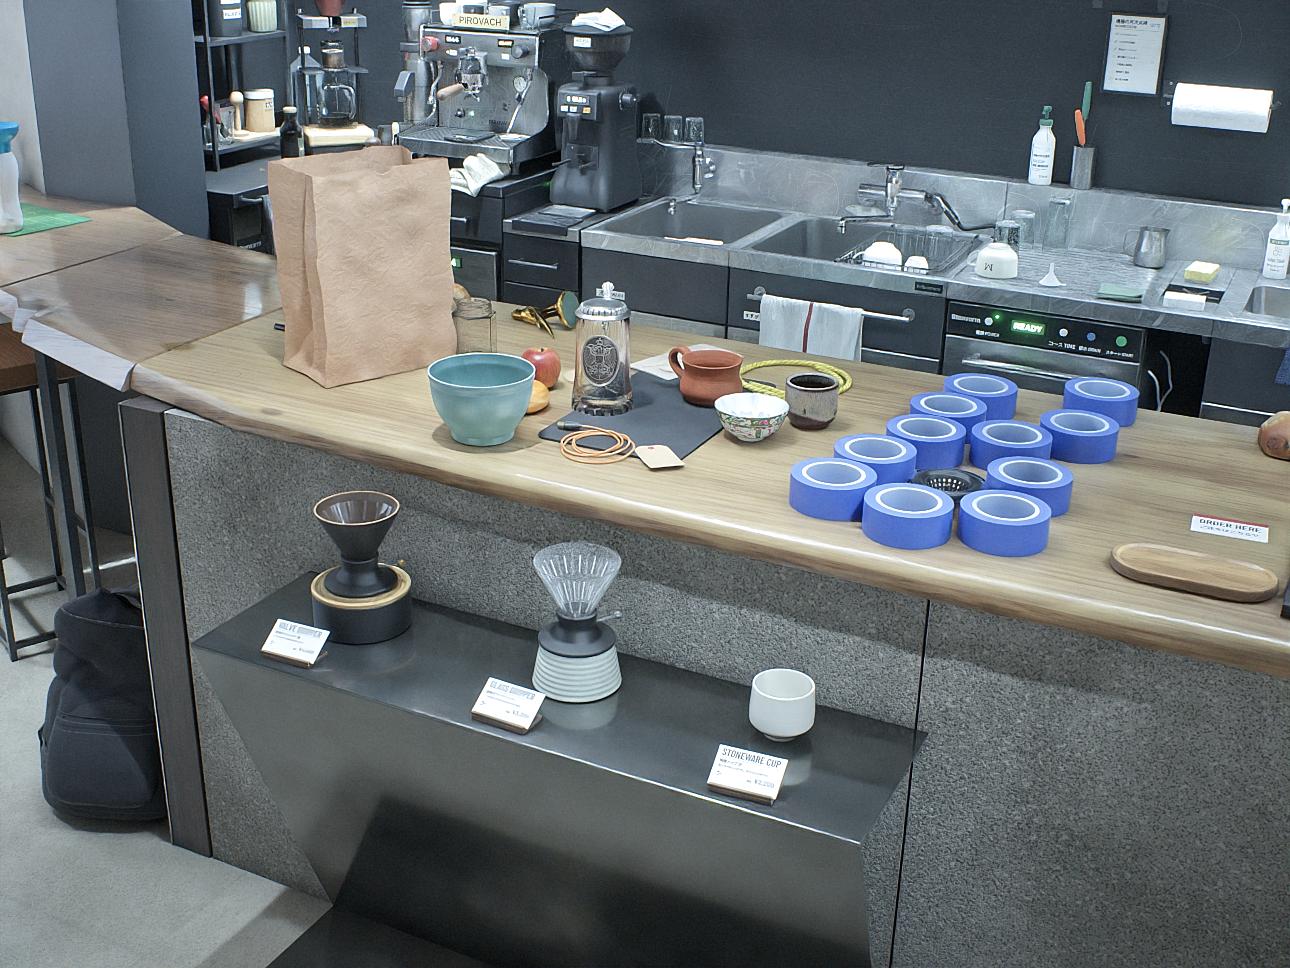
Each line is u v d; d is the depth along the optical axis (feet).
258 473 8.060
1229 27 12.132
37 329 9.238
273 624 7.541
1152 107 12.609
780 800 6.213
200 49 15.009
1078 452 7.355
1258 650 5.719
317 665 7.170
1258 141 12.322
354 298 8.120
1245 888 6.284
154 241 11.234
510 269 13.698
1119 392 8.050
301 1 16.102
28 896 8.956
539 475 7.103
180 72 12.502
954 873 6.916
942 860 6.922
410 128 14.268
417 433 7.586
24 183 13.137
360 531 7.195
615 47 13.509
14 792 9.952
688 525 6.711
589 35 13.421
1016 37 12.919
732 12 13.991
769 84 14.065
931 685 6.641
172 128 12.544
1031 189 13.071
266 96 14.420
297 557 8.138
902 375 8.600
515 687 6.789
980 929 6.954
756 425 7.423
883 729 6.740
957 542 6.492
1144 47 12.438
